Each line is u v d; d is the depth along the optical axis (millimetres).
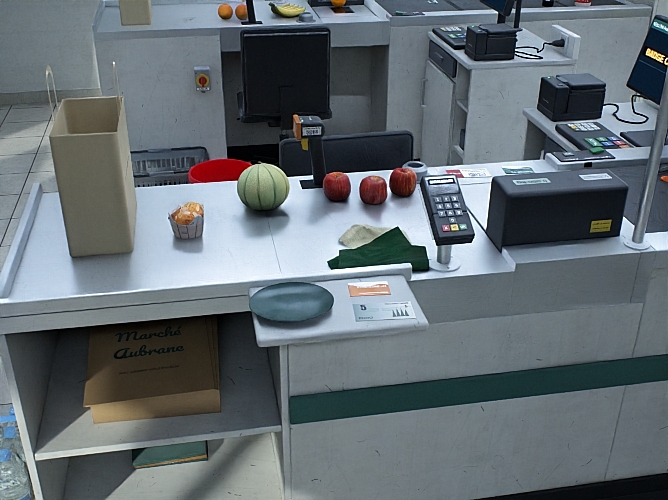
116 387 1875
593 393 2003
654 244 1849
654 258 1835
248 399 1959
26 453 1778
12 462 2050
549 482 2131
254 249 1866
